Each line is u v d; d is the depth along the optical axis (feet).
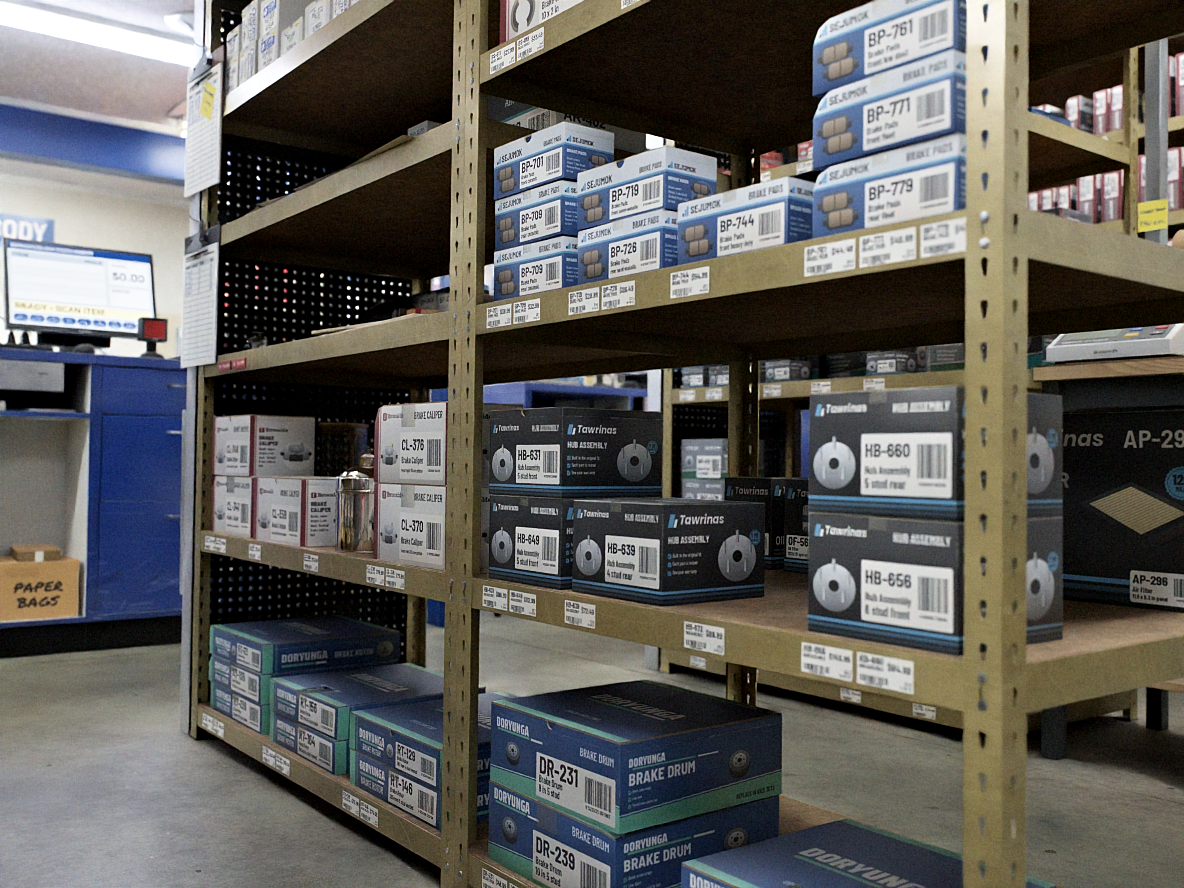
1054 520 3.711
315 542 7.336
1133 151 9.796
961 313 5.353
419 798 5.962
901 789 7.539
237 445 8.214
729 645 4.077
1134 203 9.798
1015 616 3.242
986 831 3.223
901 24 3.605
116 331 13.209
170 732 8.854
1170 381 7.766
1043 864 6.148
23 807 6.925
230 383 9.166
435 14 6.781
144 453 12.724
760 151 6.754
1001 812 3.186
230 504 8.328
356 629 8.465
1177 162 12.461
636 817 4.692
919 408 3.500
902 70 3.584
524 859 5.158
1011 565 3.231
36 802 7.027
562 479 5.000
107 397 12.489
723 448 11.122
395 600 10.060
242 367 8.023
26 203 28.002
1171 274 3.865
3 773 7.658
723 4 4.822
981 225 3.284
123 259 13.525
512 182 5.375
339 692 7.193
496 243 5.498
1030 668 3.303
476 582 5.465
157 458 12.811
